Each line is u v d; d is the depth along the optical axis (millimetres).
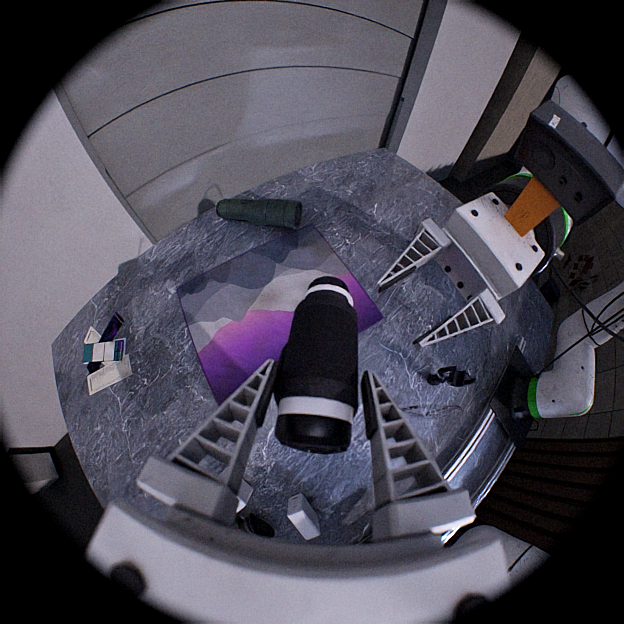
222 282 516
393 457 61
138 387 387
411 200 724
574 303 1222
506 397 406
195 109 481
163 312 472
